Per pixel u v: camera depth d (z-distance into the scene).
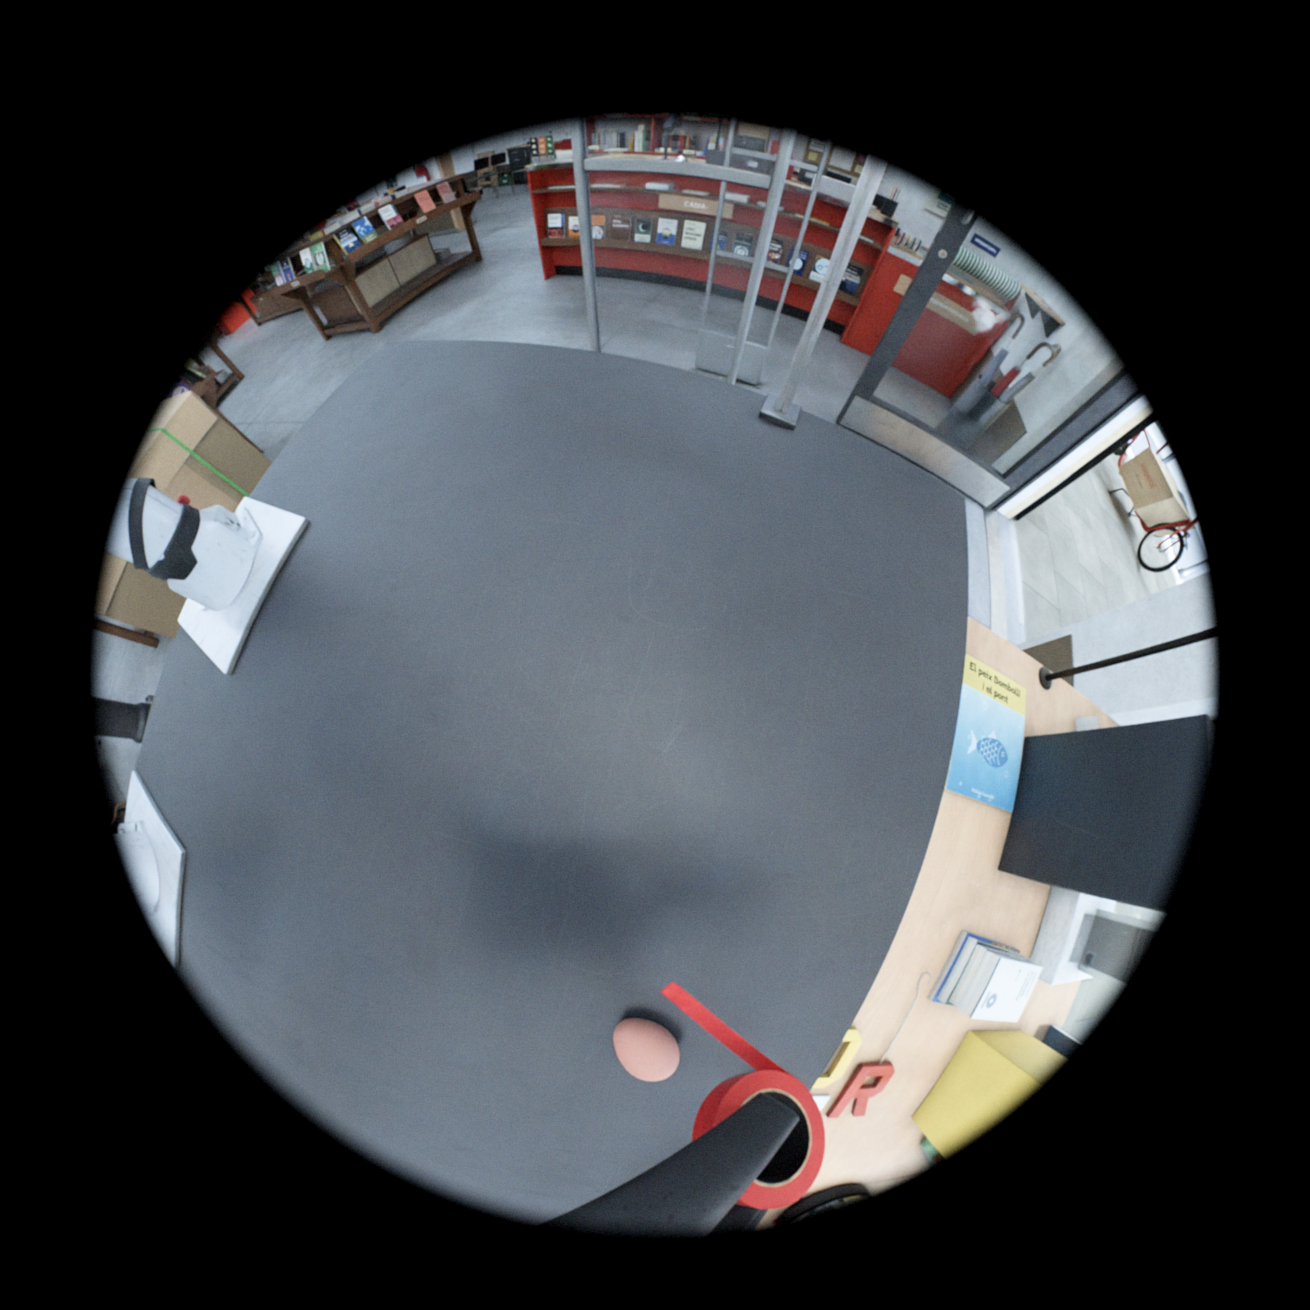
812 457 0.441
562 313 1.654
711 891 0.318
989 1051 0.328
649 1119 0.246
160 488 0.508
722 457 0.431
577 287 1.763
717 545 0.399
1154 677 0.441
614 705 0.355
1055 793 0.423
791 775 0.346
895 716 0.363
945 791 0.518
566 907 0.309
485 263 1.952
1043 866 0.387
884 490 0.437
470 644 0.362
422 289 1.740
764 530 0.407
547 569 0.384
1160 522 1.306
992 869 0.485
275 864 0.289
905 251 0.988
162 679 0.324
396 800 0.322
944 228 0.458
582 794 0.335
